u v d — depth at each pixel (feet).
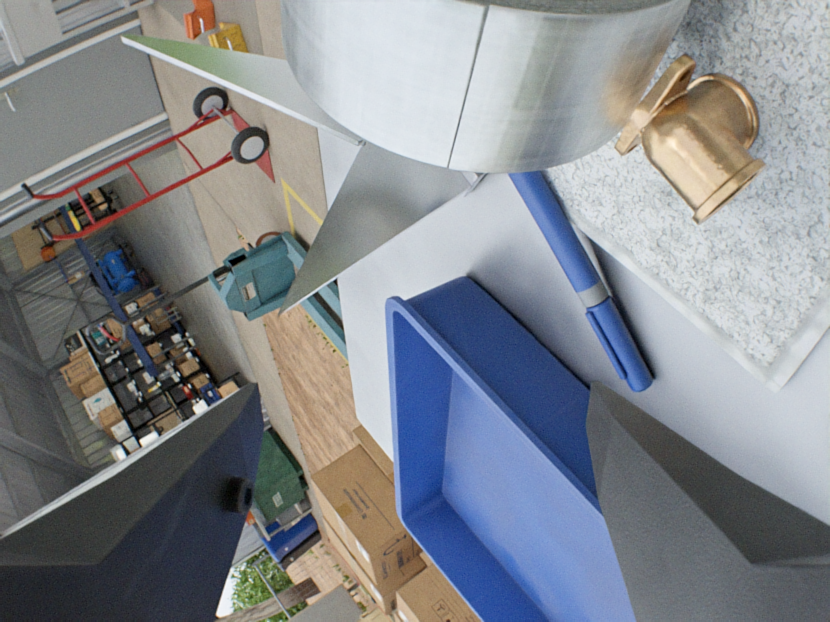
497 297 1.251
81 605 0.219
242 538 34.905
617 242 0.879
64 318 47.143
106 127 15.309
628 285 0.925
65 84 13.885
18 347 44.121
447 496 2.133
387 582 9.201
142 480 0.293
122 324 11.642
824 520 0.799
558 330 1.134
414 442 1.744
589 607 1.614
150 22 13.316
